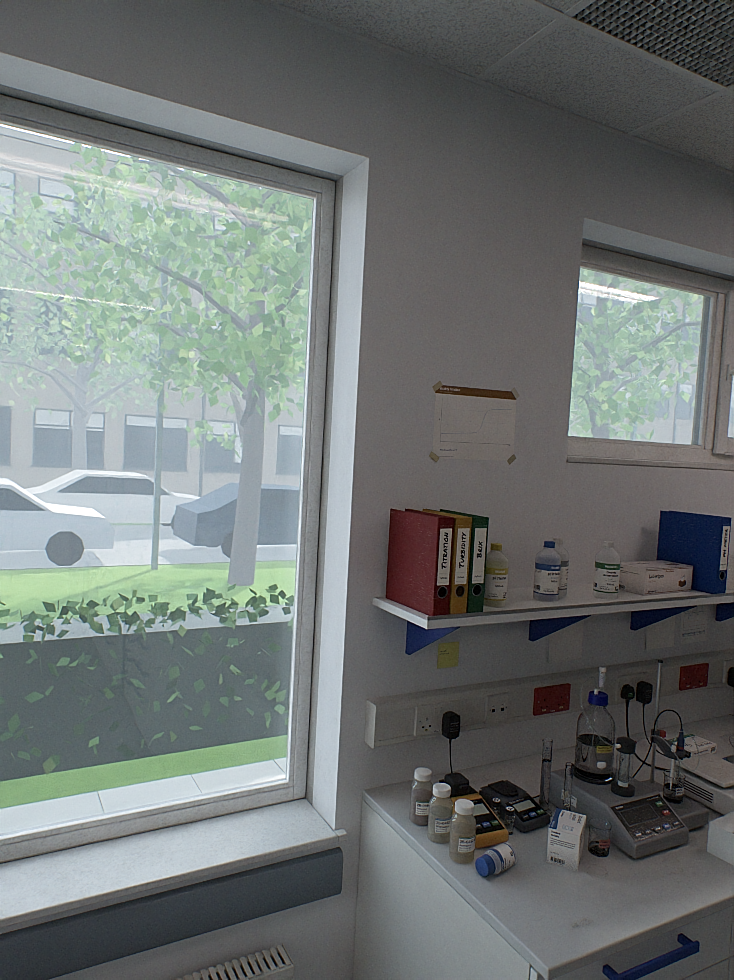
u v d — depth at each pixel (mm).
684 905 1561
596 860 1713
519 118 2081
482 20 1717
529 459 2200
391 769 2041
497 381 2117
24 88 1594
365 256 1876
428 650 2072
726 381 2893
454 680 2126
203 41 1637
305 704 2110
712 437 2909
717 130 2218
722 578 2316
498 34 1770
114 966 1703
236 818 1998
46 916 1620
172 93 1613
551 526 2265
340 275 1996
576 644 2355
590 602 2050
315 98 1776
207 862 1785
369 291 1889
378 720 1942
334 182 2027
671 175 2400
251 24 1686
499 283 2093
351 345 1928
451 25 1743
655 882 1638
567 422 2264
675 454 2810
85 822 1840
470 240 2032
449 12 1693
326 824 1991
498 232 2076
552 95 2052
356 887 2014
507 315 2116
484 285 2067
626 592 2240
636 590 2218
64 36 1502
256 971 1763
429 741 2098
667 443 2792
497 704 2130
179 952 1778
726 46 1774
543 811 1864
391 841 1853
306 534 2071
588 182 2227
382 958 1883
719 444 2903
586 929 1462
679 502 2550
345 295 1966
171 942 1746
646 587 2199
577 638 2355
